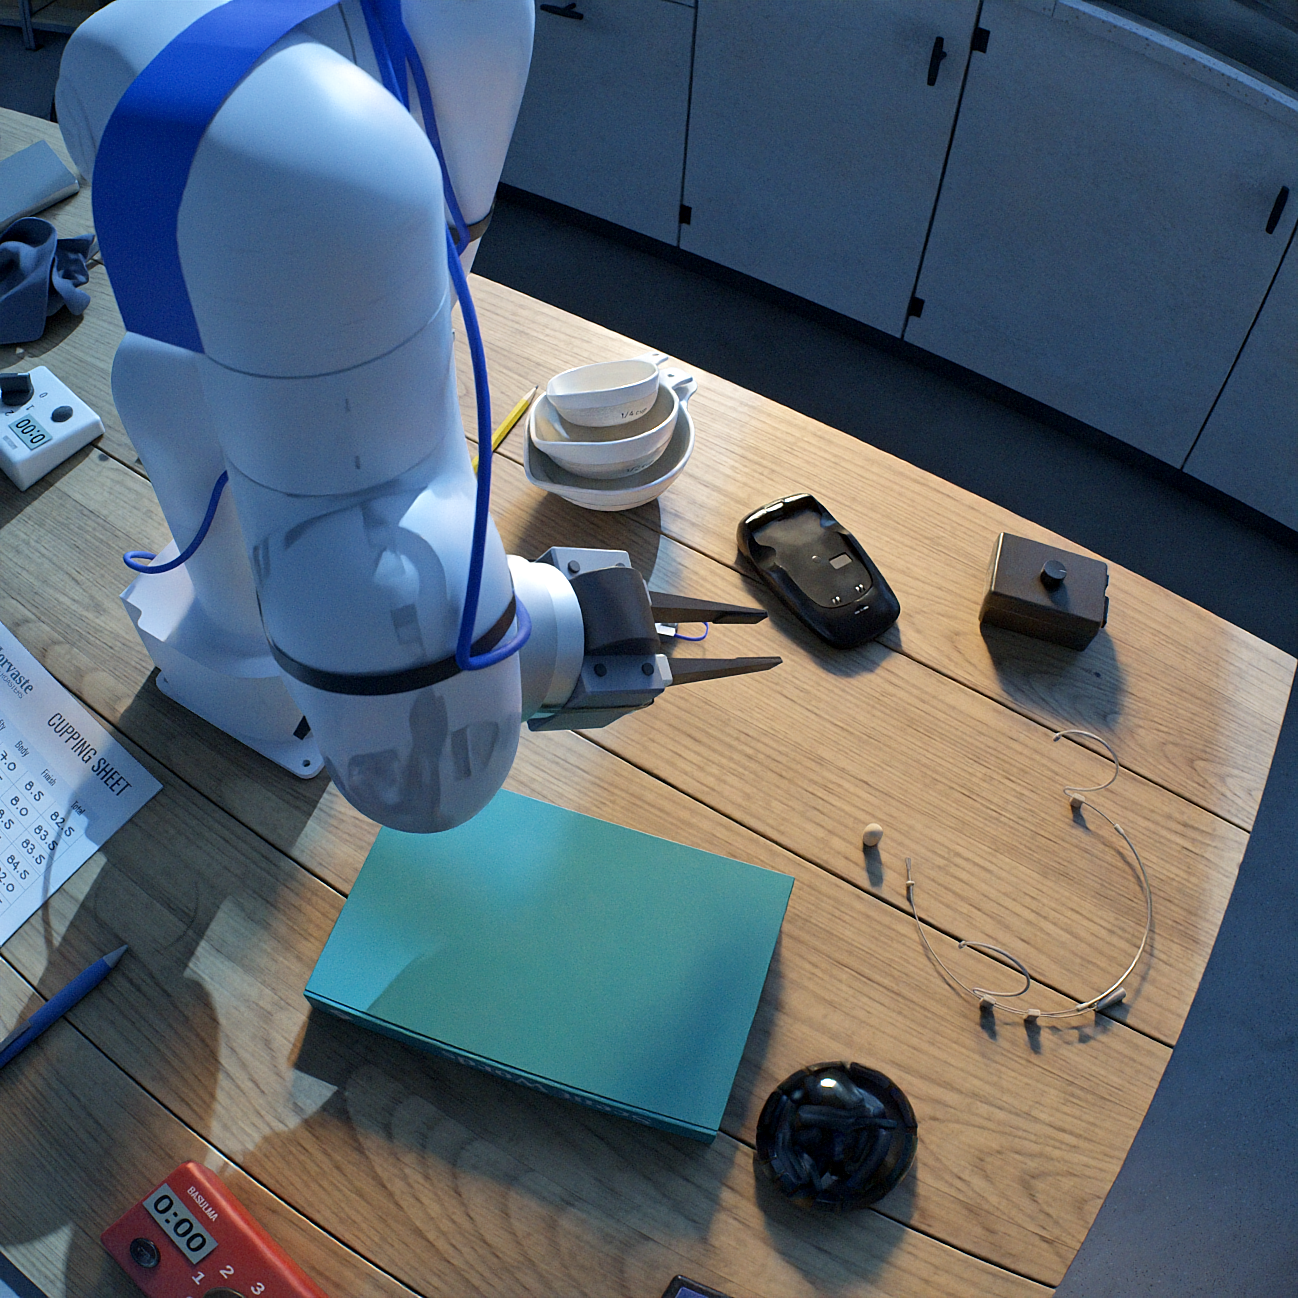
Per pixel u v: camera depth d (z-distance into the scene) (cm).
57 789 63.7
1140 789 67.3
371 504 34.5
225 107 26.1
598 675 50.5
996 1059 56.9
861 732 69.2
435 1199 51.5
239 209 26.0
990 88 168.2
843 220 203.8
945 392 223.2
